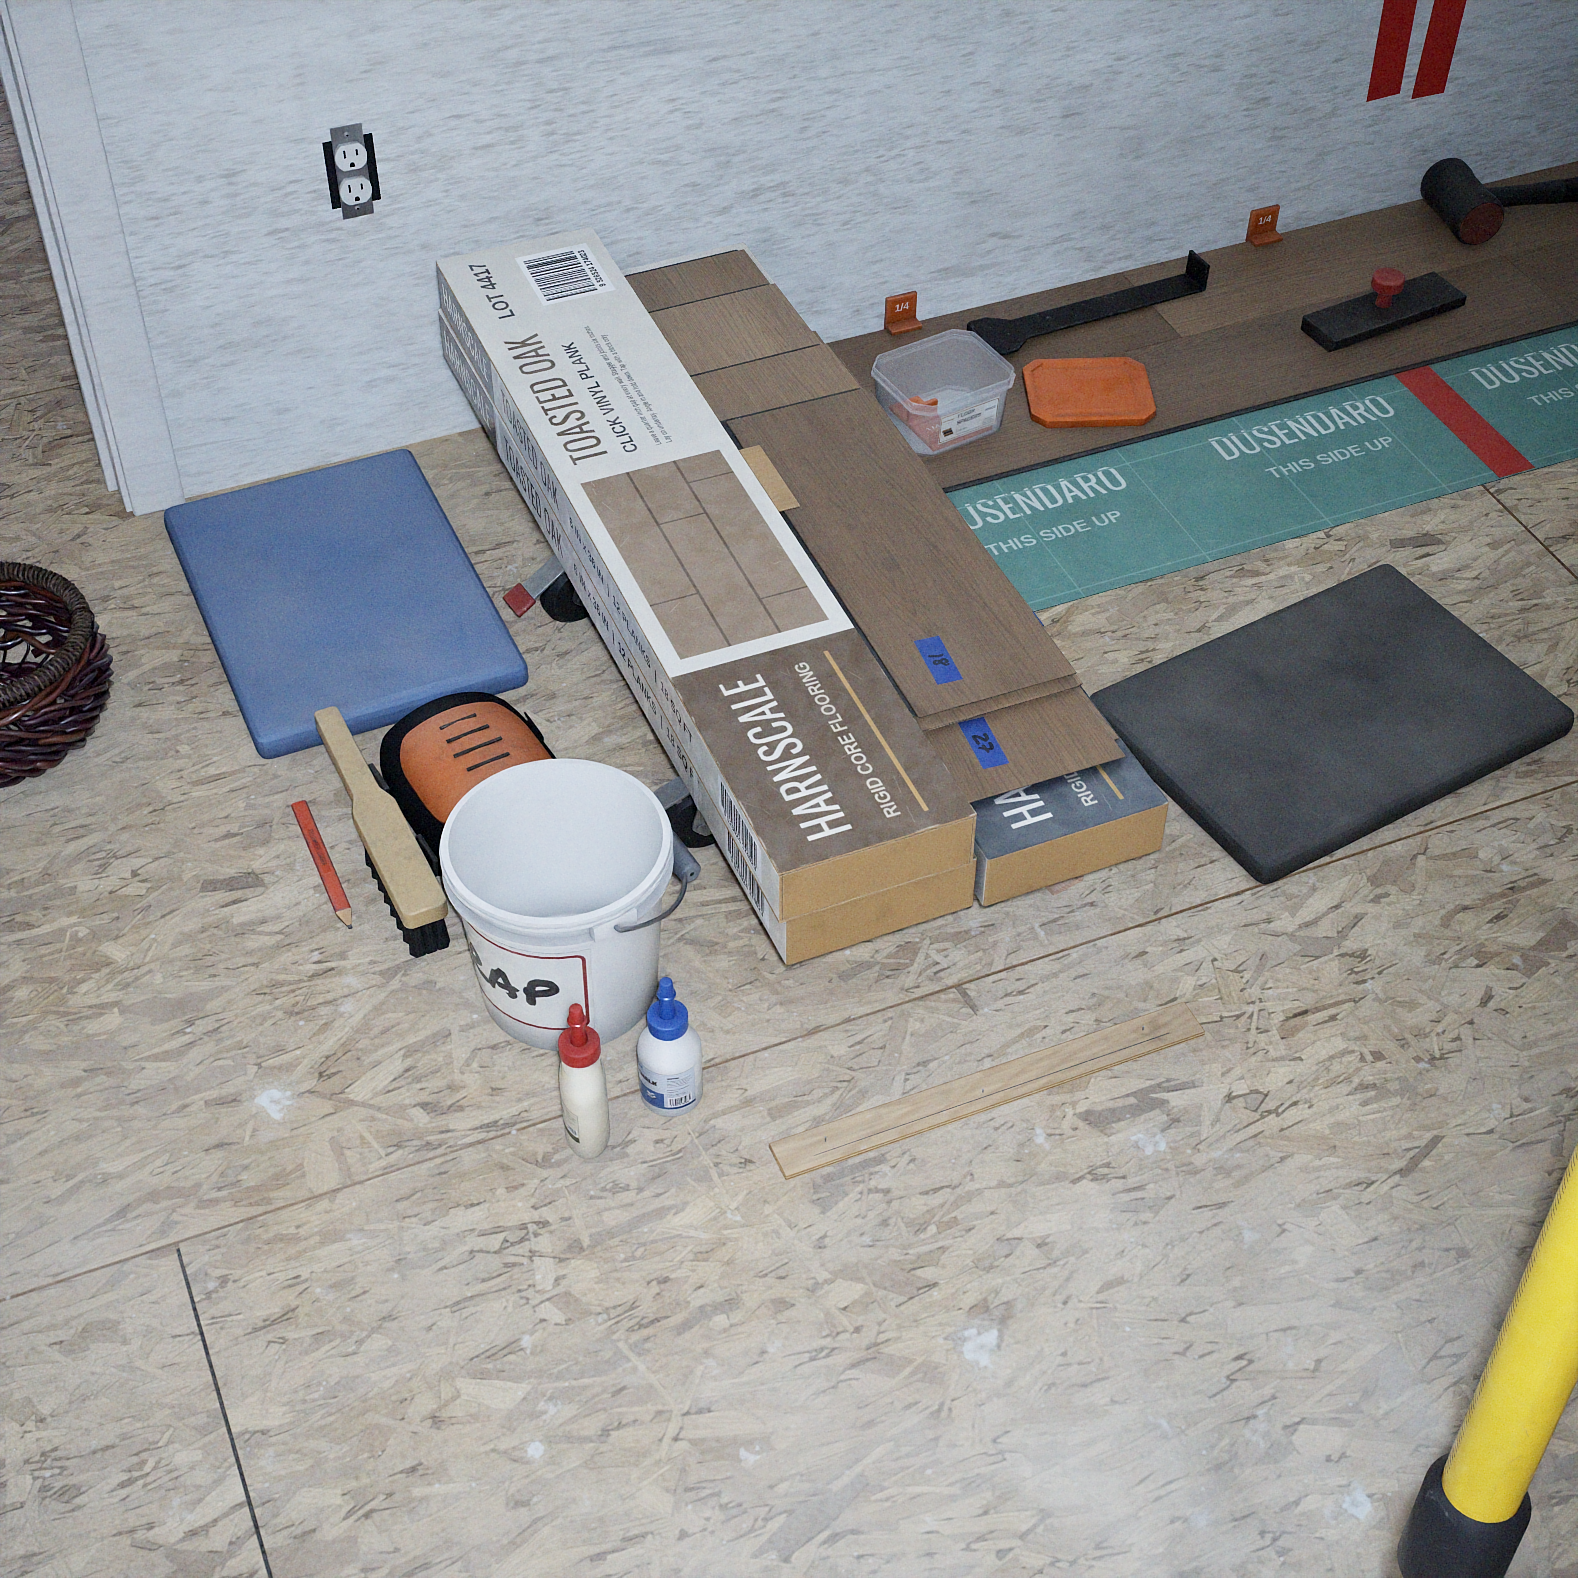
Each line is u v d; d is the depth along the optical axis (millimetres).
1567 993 2101
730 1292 1879
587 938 1923
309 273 2464
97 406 2520
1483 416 2703
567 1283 1884
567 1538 1731
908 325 2809
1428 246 2946
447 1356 1837
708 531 2133
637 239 2597
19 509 2574
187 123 2300
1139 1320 1862
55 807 2255
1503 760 2282
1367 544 2543
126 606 2461
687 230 2616
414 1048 2051
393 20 2314
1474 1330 1858
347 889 2182
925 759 1927
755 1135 1987
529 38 2384
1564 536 2554
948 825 1880
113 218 2321
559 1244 1910
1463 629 2393
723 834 1994
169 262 2392
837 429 2300
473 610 2406
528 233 2537
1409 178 3001
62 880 2188
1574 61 2979
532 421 2248
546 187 2508
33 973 2109
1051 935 2146
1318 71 2824
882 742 1941
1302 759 2259
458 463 2636
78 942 2135
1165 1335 1853
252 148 2345
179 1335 1849
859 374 2749
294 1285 1882
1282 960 2127
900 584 2136
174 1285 1881
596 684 2380
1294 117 2857
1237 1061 2045
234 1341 1846
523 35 2379
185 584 2487
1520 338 2809
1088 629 2443
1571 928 2155
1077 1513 1747
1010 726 2030
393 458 2584
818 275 2730
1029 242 2823
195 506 2523
